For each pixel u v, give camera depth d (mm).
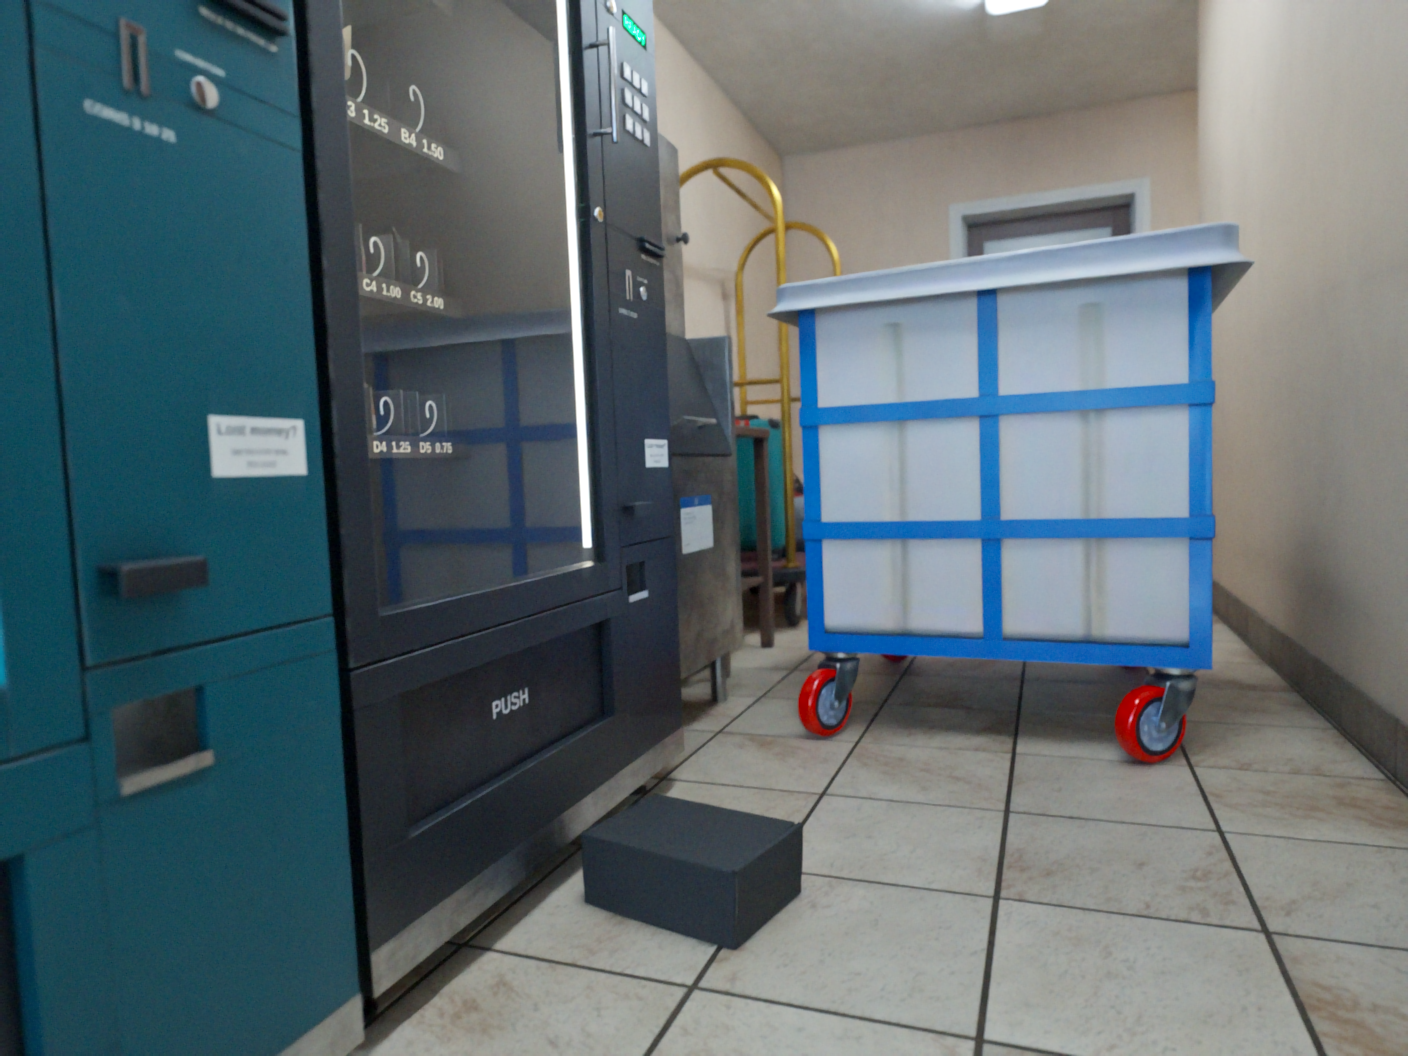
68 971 624
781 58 4115
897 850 1440
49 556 616
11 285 596
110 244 659
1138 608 1788
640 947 1175
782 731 2116
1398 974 1047
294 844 812
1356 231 1843
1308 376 2200
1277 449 2509
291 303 817
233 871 751
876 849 1447
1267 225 2584
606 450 1483
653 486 1657
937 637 1956
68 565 628
